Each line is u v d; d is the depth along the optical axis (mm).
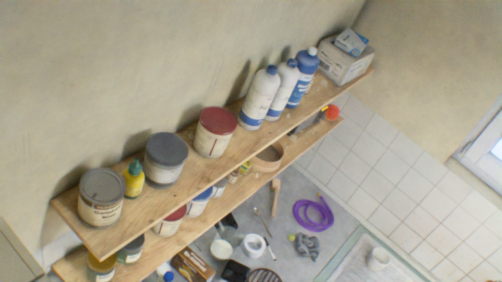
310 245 2198
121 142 1124
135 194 1089
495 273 2056
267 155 1856
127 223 1051
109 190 986
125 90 992
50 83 785
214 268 1975
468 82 1815
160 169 1094
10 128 771
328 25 1779
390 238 2395
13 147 809
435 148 2033
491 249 2027
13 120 765
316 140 2064
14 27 639
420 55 1908
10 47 658
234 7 1125
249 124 1421
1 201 877
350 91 2206
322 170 2512
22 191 917
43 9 663
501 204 1970
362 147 2289
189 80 1194
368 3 1964
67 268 1247
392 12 1911
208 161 1285
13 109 748
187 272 1849
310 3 1488
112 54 875
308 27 1621
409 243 2328
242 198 1670
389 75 2041
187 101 1264
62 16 705
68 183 1046
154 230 1424
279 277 2026
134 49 921
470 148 2018
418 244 2294
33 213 1003
